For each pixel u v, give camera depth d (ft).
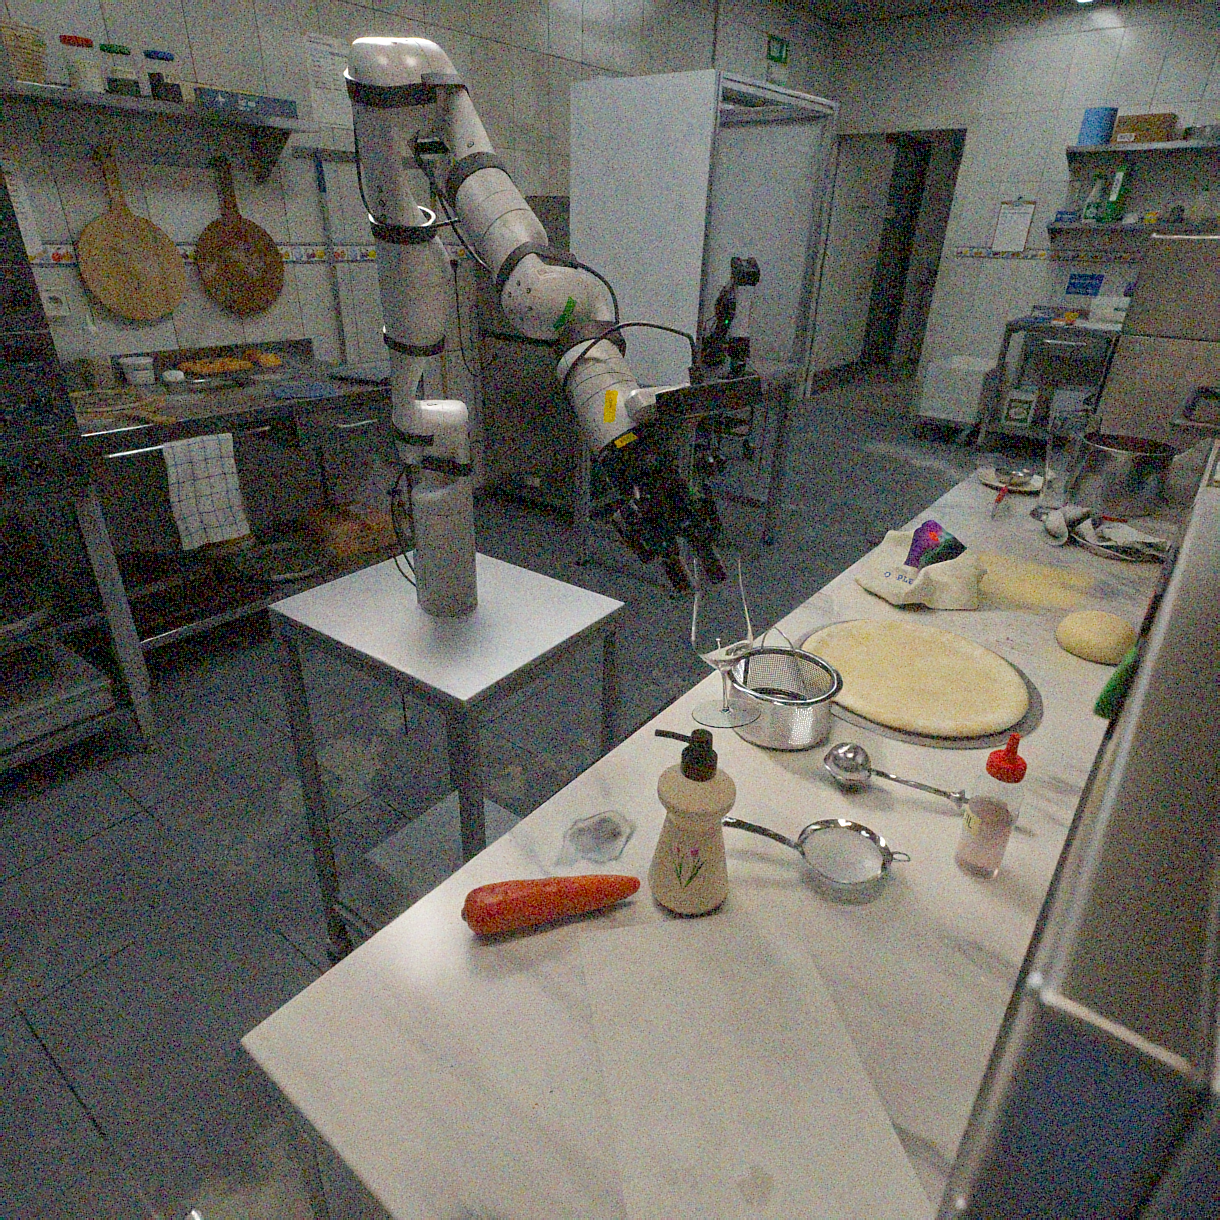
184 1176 4.251
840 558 12.266
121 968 5.370
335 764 7.364
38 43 7.105
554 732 7.909
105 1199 4.154
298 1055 1.878
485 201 2.628
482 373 12.761
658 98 8.419
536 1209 1.604
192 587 8.960
